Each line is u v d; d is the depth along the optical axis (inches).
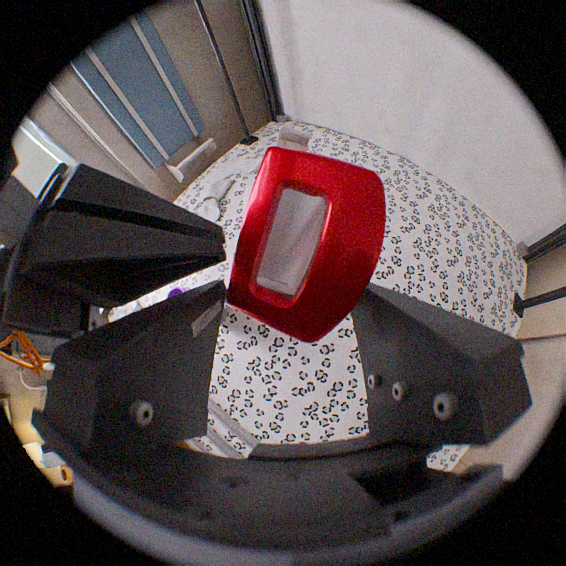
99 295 2.58
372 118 17.05
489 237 13.92
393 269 15.26
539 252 8.86
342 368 13.63
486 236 14.05
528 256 10.71
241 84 22.89
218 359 15.42
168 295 10.85
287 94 20.34
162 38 7.37
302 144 4.05
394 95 12.15
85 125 9.57
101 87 7.03
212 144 24.87
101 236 1.99
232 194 21.06
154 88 12.58
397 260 15.43
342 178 2.77
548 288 15.54
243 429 12.93
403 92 11.09
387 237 16.25
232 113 27.02
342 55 10.60
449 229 15.28
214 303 3.72
